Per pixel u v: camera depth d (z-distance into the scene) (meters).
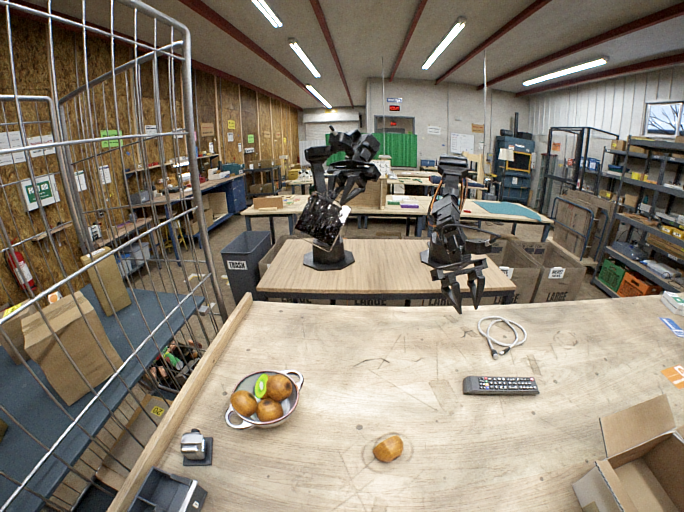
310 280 0.933
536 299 1.783
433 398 0.498
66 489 0.632
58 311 0.351
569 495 0.238
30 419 0.258
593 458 0.277
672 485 0.158
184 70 0.482
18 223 1.362
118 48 2.064
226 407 0.483
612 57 1.967
